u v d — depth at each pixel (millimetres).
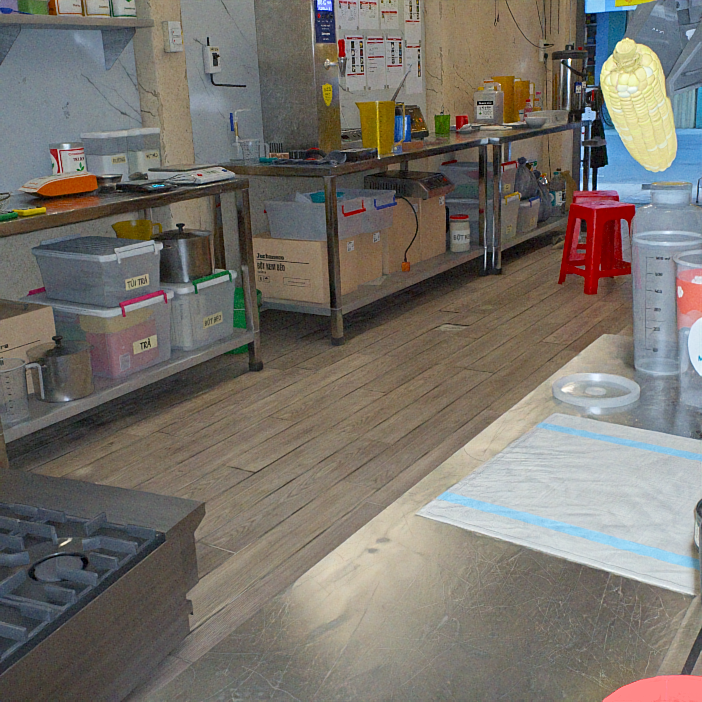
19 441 3157
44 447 3093
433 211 5050
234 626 2025
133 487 2752
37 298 3371
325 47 4207
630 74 673
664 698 373
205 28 4157
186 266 3486
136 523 1906
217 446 3034
